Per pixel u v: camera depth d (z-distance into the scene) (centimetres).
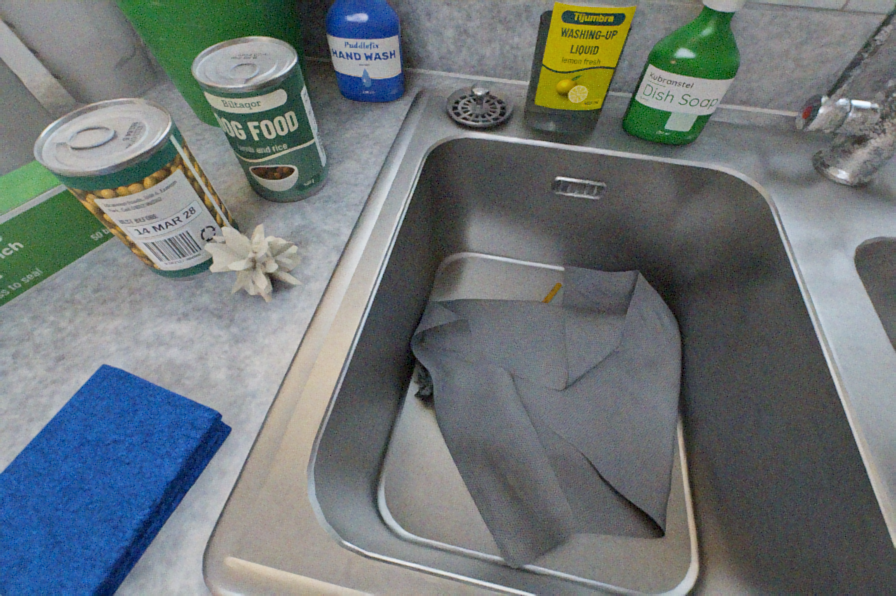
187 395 25.7
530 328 48.1
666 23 40.1
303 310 29.5
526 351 46.5
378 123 43.0
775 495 29.4
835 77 40.9
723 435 36.1
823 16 37.2
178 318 29.0
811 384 28.4
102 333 28.3
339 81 43.8
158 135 24.2
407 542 36.0
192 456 22.2
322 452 24.8
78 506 20.2
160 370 26.7
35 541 19.3
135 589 20.0
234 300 29.9
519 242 52.6
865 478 23.5
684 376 44.2
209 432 23.0
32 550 19.1
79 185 22.6
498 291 52.4
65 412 22.9
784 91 42.9
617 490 38.2
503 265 54.9
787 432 29.5
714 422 37.7
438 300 51.5
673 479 39.6
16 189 27.8
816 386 27.9
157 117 25.2
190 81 37.5
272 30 34.7
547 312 48.7
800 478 27.7
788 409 29.8
